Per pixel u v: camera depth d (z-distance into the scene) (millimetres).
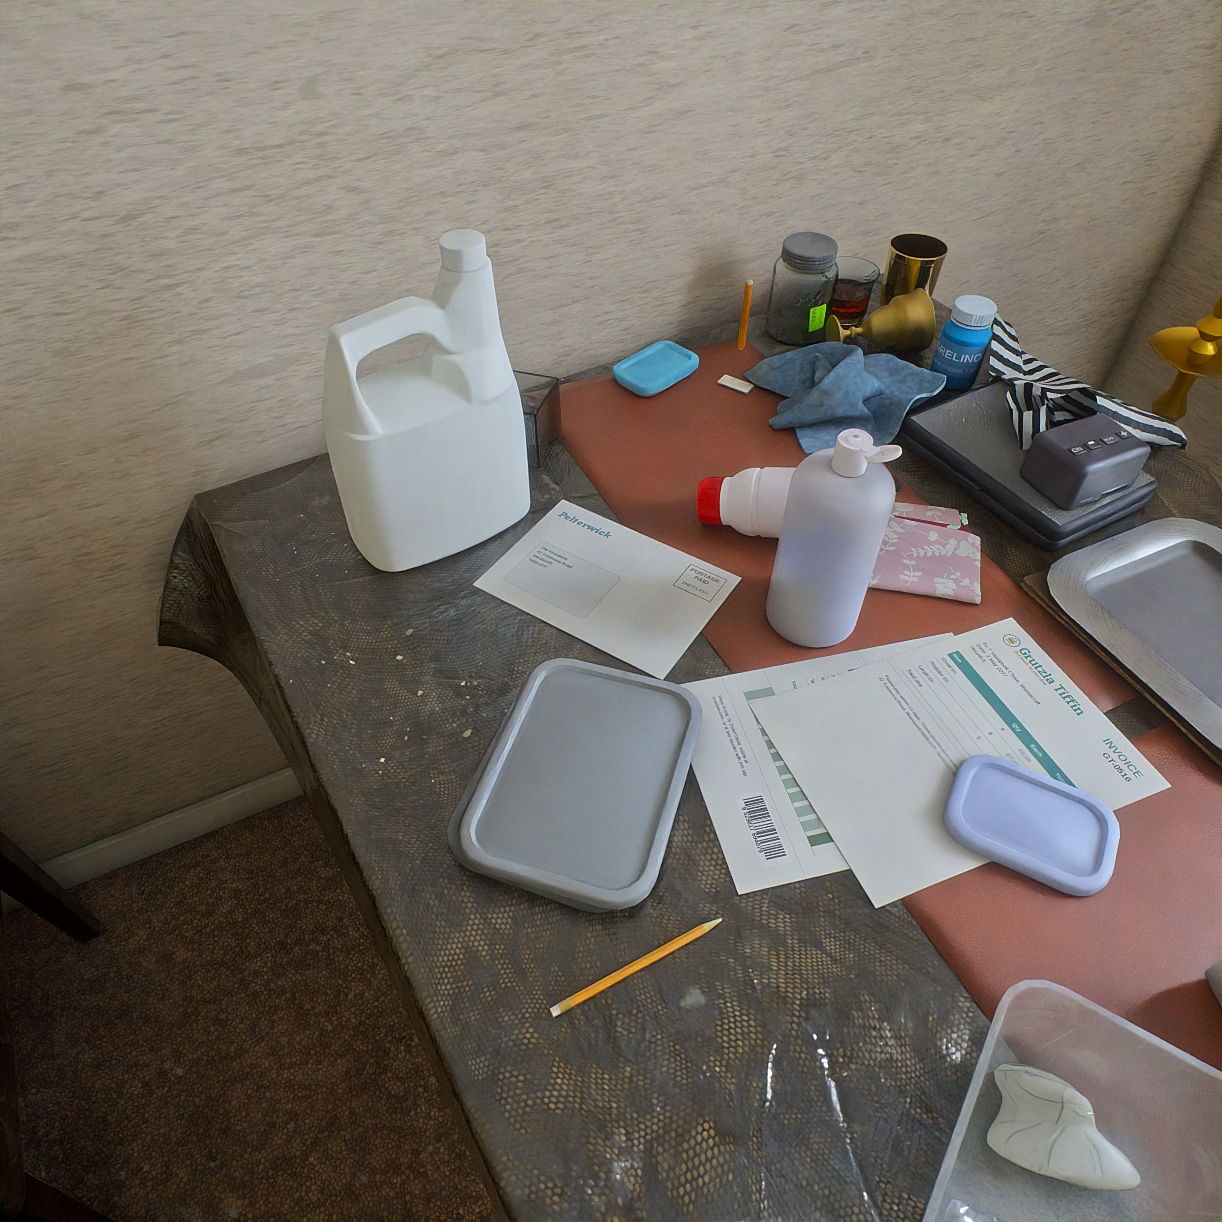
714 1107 605
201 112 866
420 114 958
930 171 1337
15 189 838
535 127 1023
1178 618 894
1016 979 663
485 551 971
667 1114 602
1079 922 692
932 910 698
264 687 1033
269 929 1440
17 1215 872
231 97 869
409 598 923
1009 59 1268
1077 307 1735
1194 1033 637
